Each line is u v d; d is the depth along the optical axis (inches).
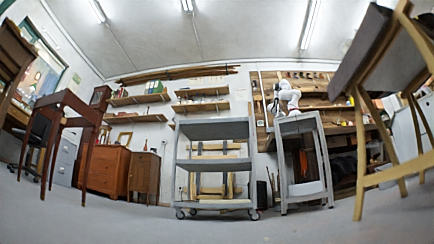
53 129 25.12
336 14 78.51
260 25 96.07
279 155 53.49
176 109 107.15
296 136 70.70
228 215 58.55
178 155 98.34
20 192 14.03
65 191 46.05
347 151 81.32
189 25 96.45
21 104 47.45
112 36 95.95
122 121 110.28
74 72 97.21
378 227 11.47
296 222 31.37
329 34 94.50
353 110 96.20
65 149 70.44
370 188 55.78
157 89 111.70
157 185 87.37
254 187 44.71
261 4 82.05
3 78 17.53
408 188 21.82
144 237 19.91
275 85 79.03
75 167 88.84
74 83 98.32
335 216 27.30
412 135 35.39
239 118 54.70
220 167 54.72
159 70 129.78
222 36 105.33
